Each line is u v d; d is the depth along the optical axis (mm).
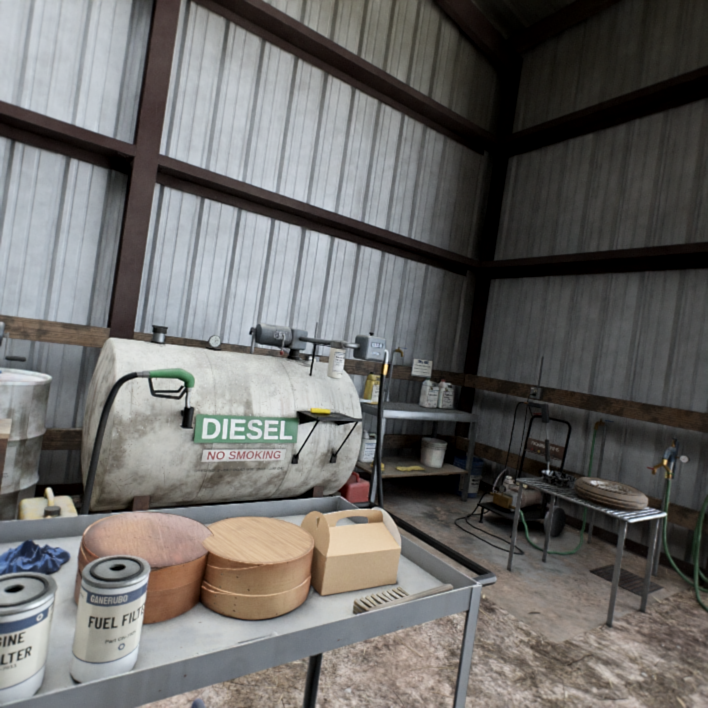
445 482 5203
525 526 3693
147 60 3382
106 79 3258
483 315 5344
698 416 3419
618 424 4057
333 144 4302
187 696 1691
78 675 637
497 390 4875
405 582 1064
